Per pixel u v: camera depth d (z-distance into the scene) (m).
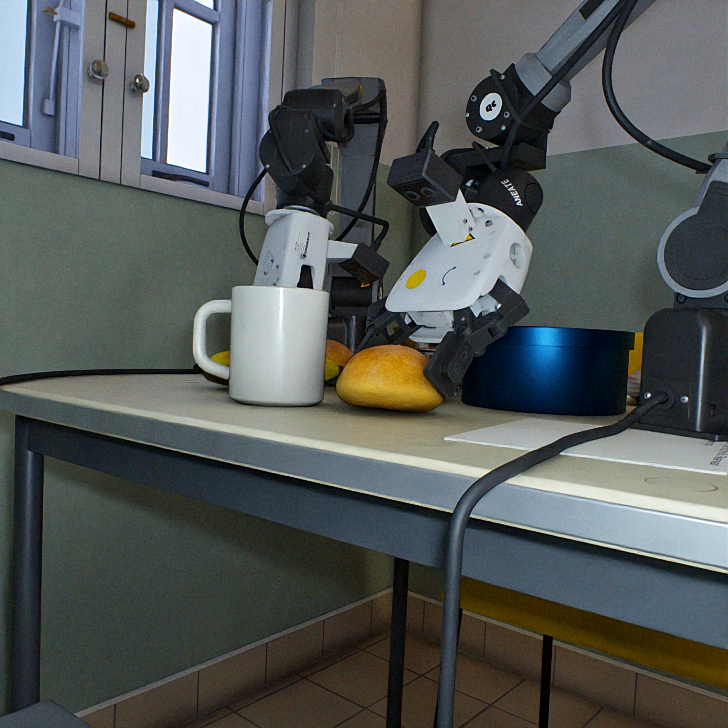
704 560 0.248
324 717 1.422
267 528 1.527
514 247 0.558
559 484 0.285
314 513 0.433
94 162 1.232
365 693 1.527
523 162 0.597
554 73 0.571
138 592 1.285
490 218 0.564
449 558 0.274
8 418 1.084
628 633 0.826
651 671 1.454
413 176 0.520
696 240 0.456
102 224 1.186
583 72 1.552
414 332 0.596
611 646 0.808
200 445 0.429
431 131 0.552
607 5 0.525
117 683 1.261
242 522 1.470
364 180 1.031
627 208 1.489
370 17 1.686
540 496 0.288
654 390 0.465
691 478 0.305
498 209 0.578
